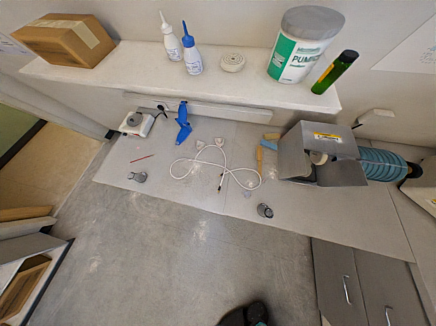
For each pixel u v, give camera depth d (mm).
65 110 1378
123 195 1535
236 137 841
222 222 1351
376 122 589
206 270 1182
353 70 444
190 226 1350
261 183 699
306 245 1226
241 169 741
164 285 1151
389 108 555
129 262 1240
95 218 1436
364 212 612
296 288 1097
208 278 1157
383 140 771
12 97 1045
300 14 260
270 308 1053
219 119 918
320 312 1020
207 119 924
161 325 1042
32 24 390
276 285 1112
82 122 1547
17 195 1606
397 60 390
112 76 404
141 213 1433
